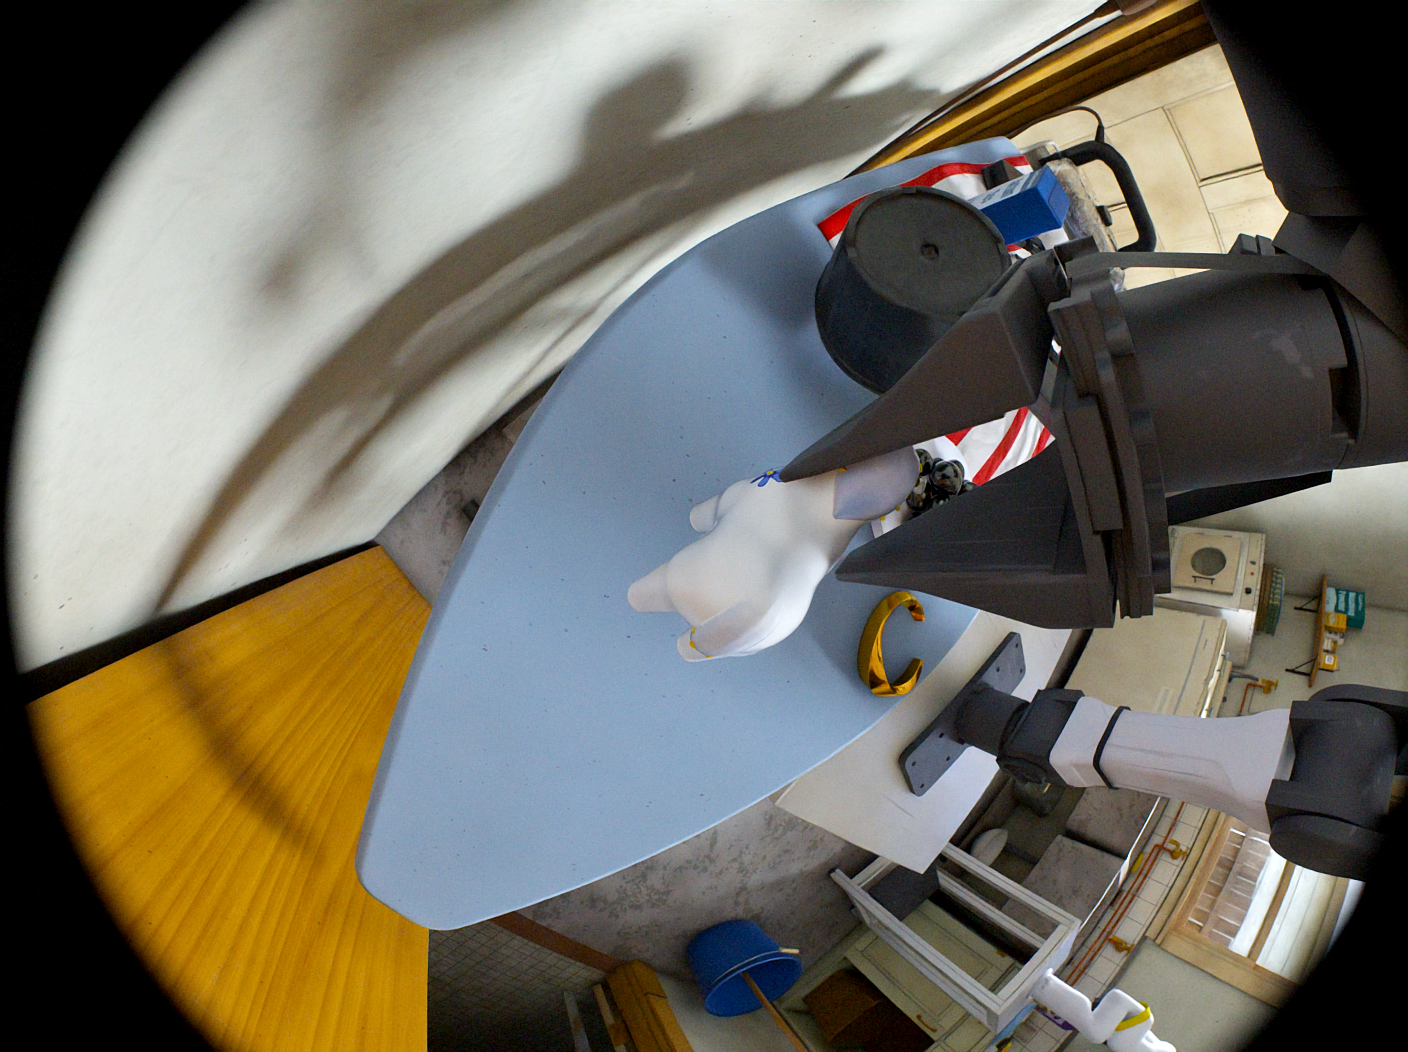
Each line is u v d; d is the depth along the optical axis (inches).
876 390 10.51
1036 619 4.28
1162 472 3.28
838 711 12.32
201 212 2.30
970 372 3.34
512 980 40.03
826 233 10.92
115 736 3.80
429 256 8.19
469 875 8.37
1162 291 2.80
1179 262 2.33
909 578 5.17
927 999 44.98
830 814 15.08
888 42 8.69
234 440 6.61
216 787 5.96
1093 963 43.50
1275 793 4.30
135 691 4.94
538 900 9.18
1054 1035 36.88
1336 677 39.46
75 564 3.09
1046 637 20.39
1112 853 47.53
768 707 11.36
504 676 8.72
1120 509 3.09
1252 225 24.93
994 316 2.92
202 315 3.50
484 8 2.81
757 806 52.69
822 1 5.72
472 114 4.80
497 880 8.68
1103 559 3.38
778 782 11.74
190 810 4.78
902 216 7.53
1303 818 3.42
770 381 10.64
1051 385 14.11
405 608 30.07
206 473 6.23
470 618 8.37
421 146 4.69
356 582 24.42
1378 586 35.60
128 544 4.51
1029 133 37.29
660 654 10.09
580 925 43.98
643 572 9.80
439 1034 34.60
